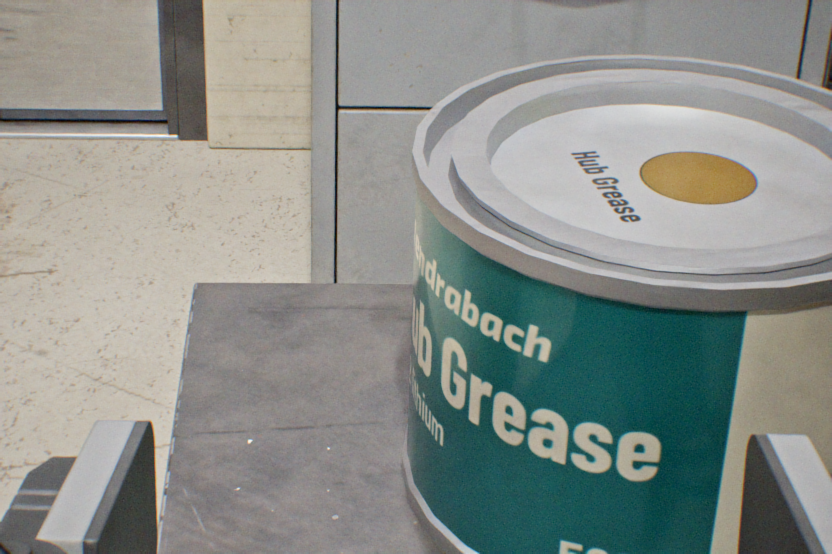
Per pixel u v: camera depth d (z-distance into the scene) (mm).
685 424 290
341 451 360
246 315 407
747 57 1483
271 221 2029
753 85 349
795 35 1474
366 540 334
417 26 1460
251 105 2166
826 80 1595
